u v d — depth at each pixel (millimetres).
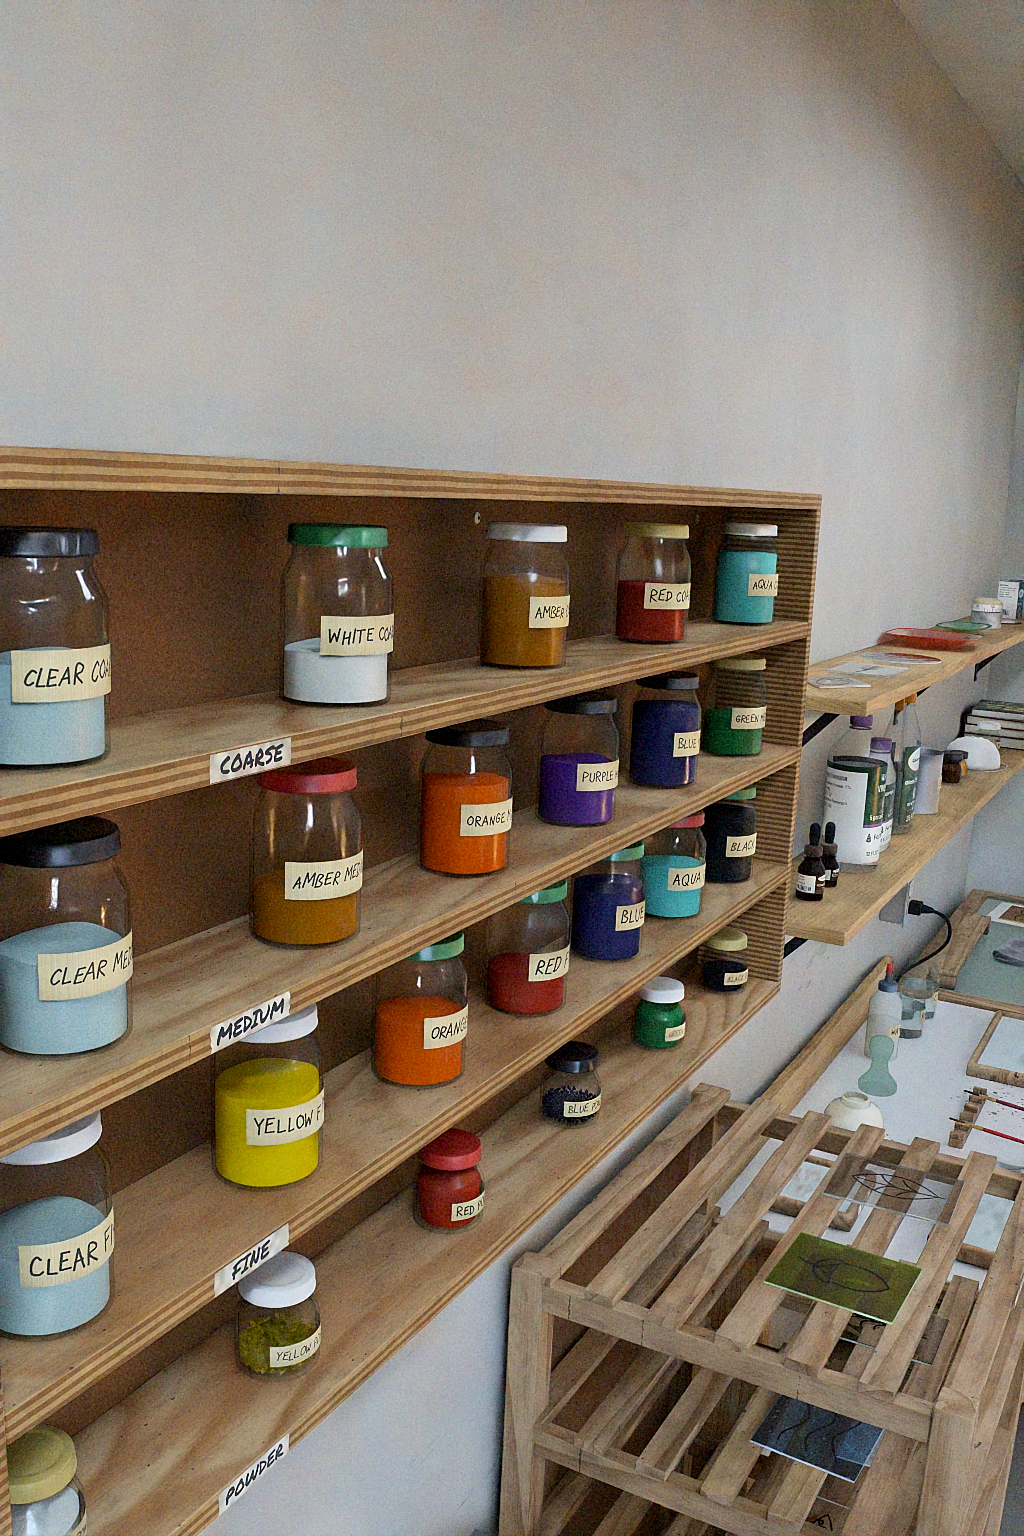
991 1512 1643
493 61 1052
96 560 756
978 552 3125
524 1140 1248
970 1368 1200
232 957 832
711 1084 1882
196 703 845
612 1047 1468
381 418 987
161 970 804
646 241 1340
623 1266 1349
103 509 755
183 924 861
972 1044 2459
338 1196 861
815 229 1796
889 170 2077
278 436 888
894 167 2100
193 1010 746
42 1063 669
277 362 877
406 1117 957
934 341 2478
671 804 1295
